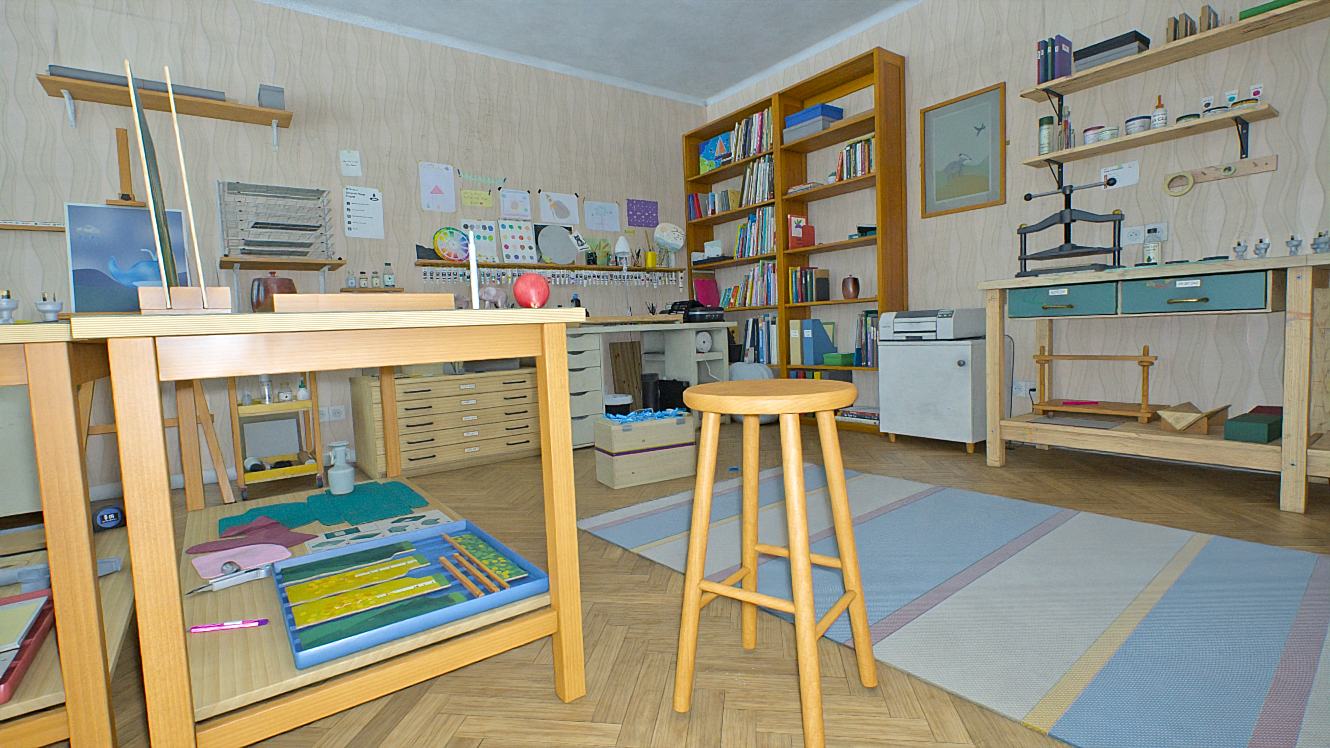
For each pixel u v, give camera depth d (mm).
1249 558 1683
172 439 3107
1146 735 1007
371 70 3600
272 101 3131
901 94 3656
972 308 3234
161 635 805
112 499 2942
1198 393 2699
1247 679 1144
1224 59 2548
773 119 4174
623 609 1555
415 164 3763
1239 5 2500
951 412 3153
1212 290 2169
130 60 2966
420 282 3803
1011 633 1344
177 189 3087
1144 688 1131
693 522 1094
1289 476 2052
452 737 1087
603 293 4591
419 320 961
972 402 3073
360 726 1129
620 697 1184
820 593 1581
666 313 4505
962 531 1988
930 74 3562
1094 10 2898
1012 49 3198
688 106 5015
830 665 1262
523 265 4089
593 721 1114
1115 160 2877
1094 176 2950
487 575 1295
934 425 3234
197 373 829
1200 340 2680
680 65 4396
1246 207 2529
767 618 1474
